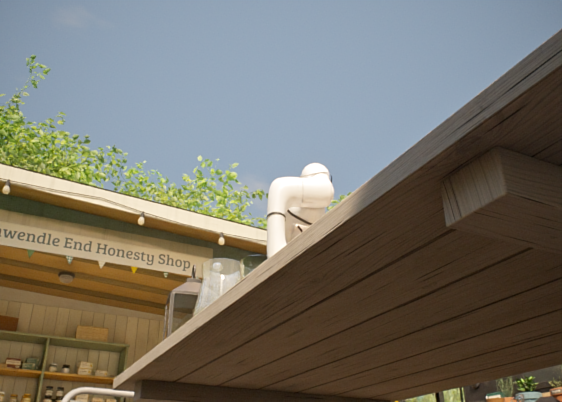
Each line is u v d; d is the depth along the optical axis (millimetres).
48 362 5815
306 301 835
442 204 559
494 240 636
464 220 487
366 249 660
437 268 714
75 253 4150
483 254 673
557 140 458
